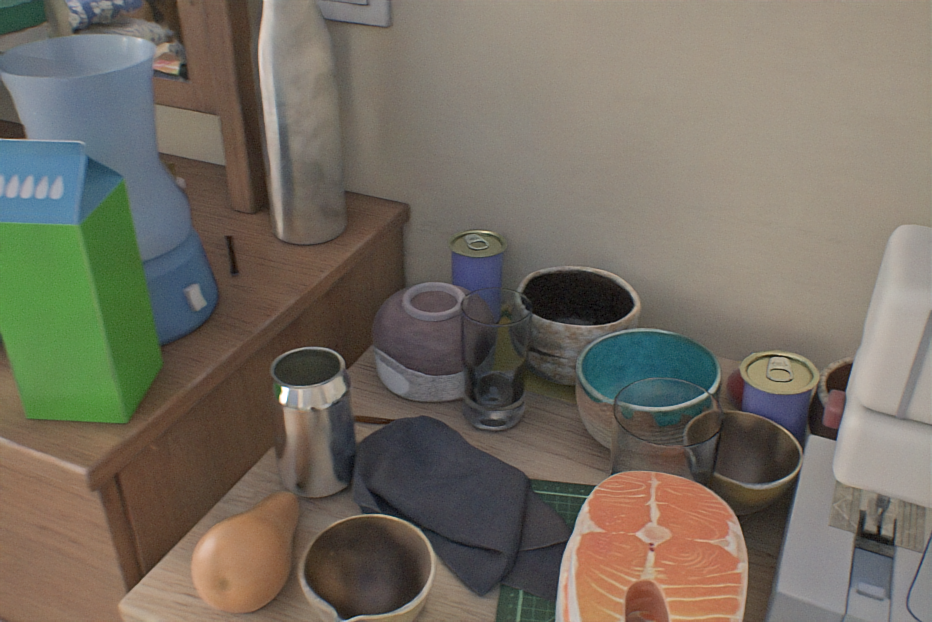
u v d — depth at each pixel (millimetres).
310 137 850
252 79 909
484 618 643
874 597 570
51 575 760
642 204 879
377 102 951
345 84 957
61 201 585
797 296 857
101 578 724
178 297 751
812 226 818
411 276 1045
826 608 566
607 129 857
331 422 701
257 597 618
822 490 653
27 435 656
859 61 736
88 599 752
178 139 1096
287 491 751
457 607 651
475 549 686
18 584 796
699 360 792
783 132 789
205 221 951
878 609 564
